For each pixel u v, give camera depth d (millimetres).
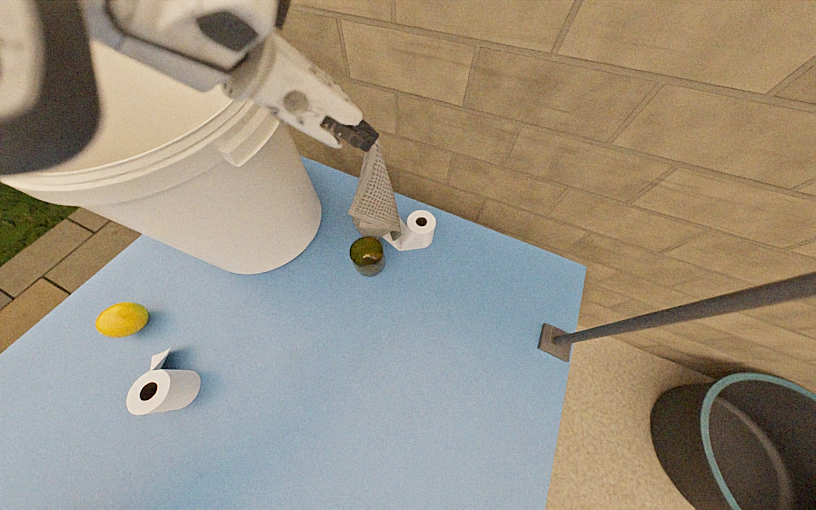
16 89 96
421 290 582
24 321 1424
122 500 412
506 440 446
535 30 432
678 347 1058
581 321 1231
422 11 477
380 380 493
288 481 422
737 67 372
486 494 412
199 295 581
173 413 470
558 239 828
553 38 431
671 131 467
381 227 440
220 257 497
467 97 573
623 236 709
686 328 930
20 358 518
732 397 1059
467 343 525
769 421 1005
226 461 435
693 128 451
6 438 453
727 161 469
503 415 464
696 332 925
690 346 1015
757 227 542
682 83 410
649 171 540
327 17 558
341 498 411
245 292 583
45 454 442
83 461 437
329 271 608
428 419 462
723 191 512
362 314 556
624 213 648
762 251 579
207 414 468
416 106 646
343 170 1023
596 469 999
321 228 668
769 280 632
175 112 528
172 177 300
